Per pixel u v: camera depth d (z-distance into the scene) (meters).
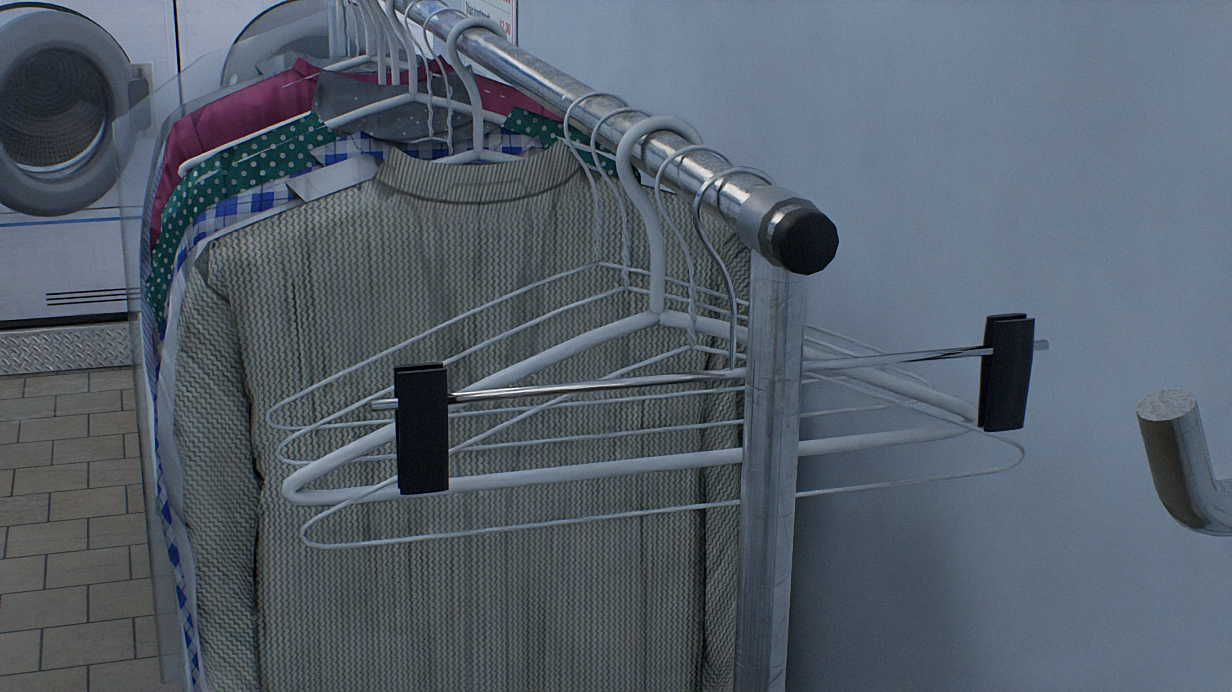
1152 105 0.982
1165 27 0.963
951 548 1.277
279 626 1.302
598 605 1.396
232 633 1.300
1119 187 1.022
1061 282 1.095
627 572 1.394
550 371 1.313
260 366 1.236
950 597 1.285
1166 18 0.961
